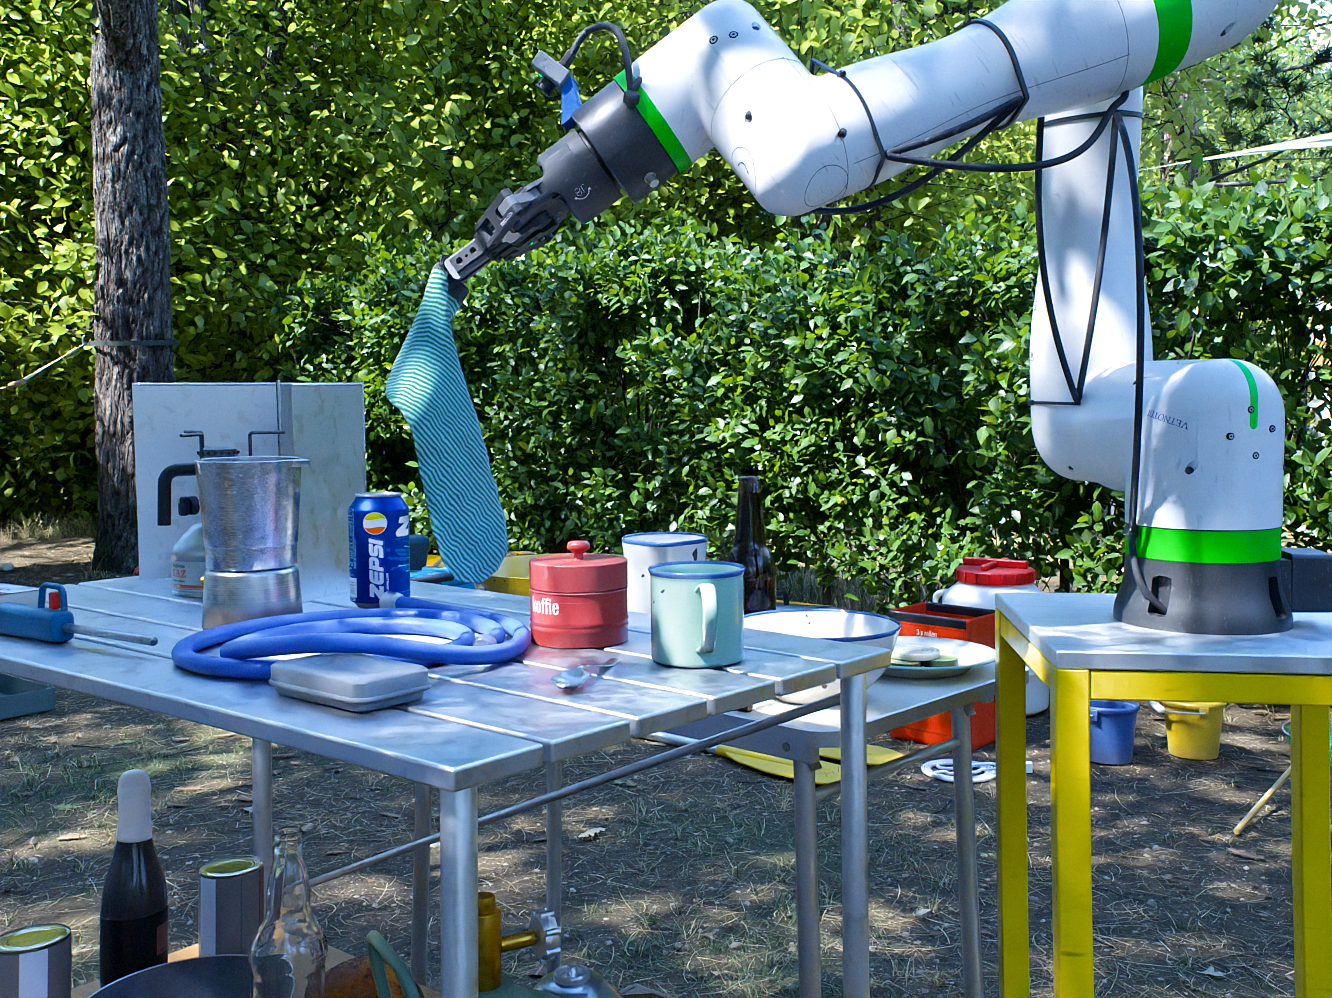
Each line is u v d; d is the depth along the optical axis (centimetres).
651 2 984.2
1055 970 128.3
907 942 260.1
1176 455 133.3
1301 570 136.1
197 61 883.5
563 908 276.4
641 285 597.5
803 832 145.0
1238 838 320.1
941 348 510.5
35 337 812.2
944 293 527.4
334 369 748.3
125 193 758.8
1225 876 296.5
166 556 176.3
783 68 122.8
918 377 518.1
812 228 963.7
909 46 878.4
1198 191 435.9
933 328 518.0
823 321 532.7
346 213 1012.0
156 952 168.4
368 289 702.2
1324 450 413.4
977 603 421.4
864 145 120.9
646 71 127.3
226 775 372.3
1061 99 128.2
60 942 158.3
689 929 265.8
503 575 187.0
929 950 256.8
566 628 126.6
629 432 587.1
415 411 130.0
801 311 534.9
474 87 1020.9
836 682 144.8
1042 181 153.6
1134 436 131.8
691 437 572.2
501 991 112.5
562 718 101.4
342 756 96.5
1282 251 412.0
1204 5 128.1
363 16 894.5
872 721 142.1
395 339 691.8
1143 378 129.5
